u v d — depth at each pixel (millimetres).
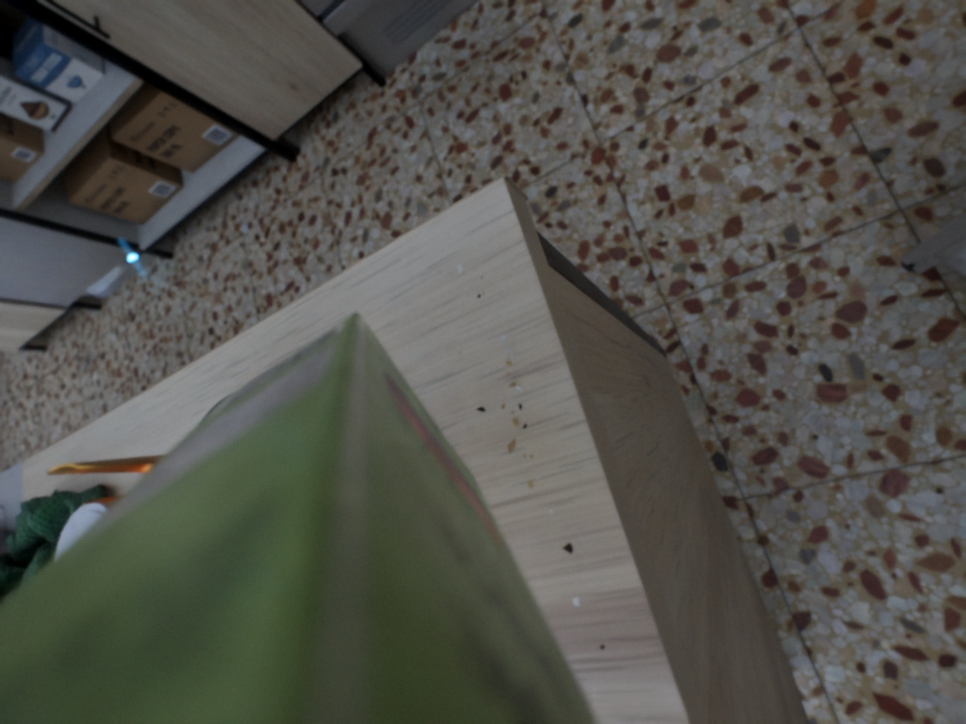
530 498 233
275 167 1741
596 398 259
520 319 243
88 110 1383
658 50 1105
